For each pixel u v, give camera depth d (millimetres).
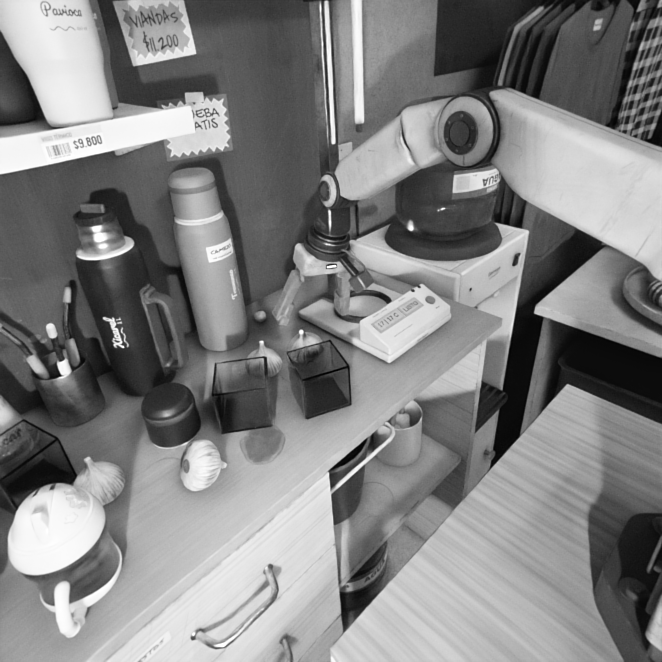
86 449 709
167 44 747
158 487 643
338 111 1057
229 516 600
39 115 627
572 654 472
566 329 1438
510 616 499
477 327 923
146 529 590
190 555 559
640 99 1645
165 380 808
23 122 575
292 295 751
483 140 438
